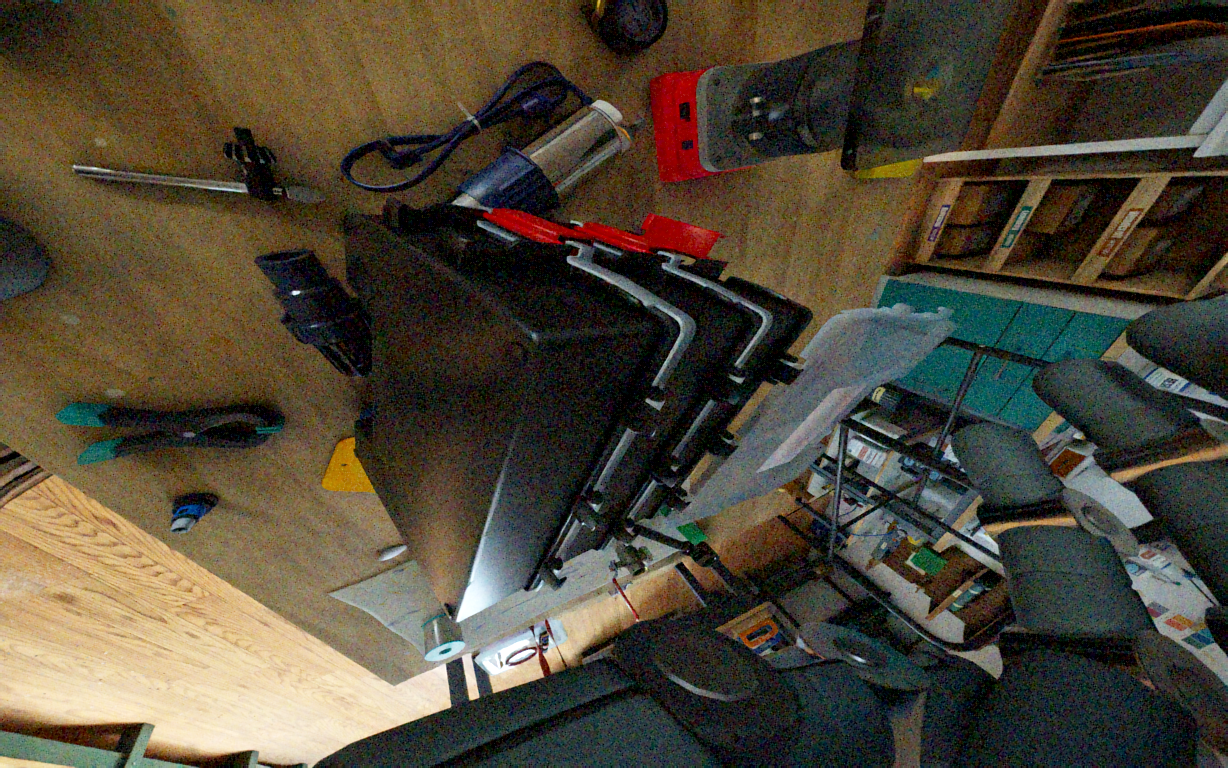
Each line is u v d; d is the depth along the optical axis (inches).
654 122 13.04
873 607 134.65
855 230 19.96
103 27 7.85
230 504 14.60
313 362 12.99
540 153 10.56
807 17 13.19
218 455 13.43
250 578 16.86
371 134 10.39
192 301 10.83
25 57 7.68
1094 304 56.03
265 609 61.30
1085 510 2.98
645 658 2.01
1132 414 2.93
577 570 27.97
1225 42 50.84
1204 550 2.27
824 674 2.26
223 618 58.93
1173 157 57.19
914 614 130.22
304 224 10.87
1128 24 45.66
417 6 9.42
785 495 35.87
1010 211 73.48
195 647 59.89
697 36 12.19
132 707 61.53
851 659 2.50
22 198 8.64
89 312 10.11
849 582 152.27
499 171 10.44
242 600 58.48
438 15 9.65
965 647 52.01
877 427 97.02
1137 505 74.03
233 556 15.91
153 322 10.74
